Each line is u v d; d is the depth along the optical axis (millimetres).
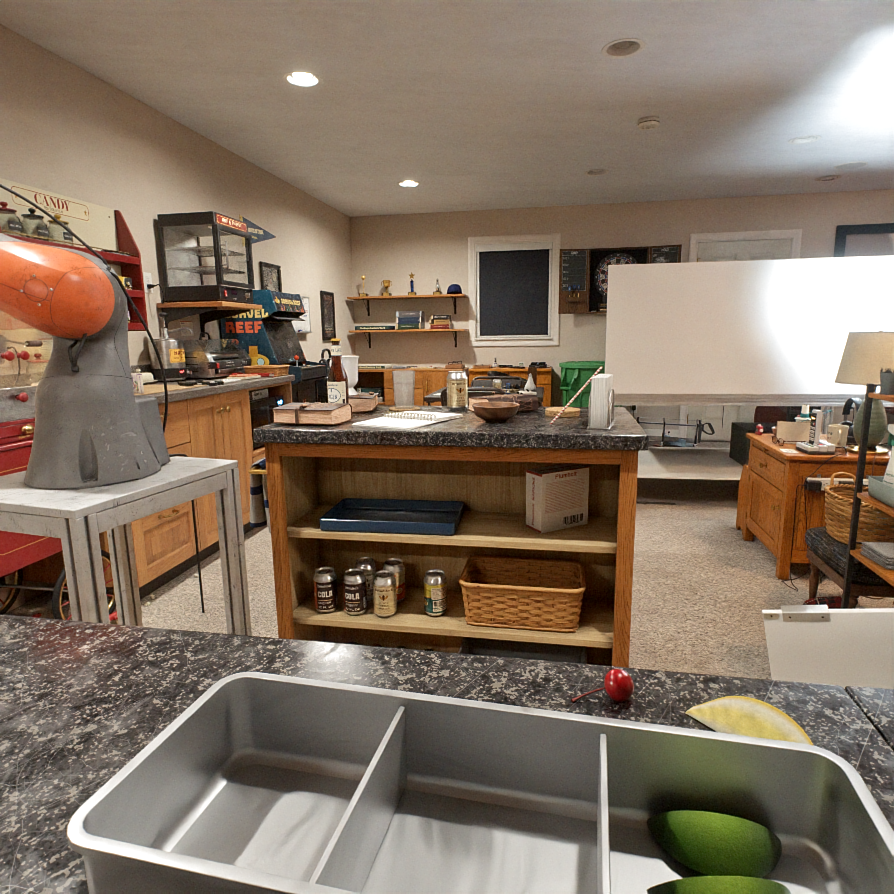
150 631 482
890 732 349
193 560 3046
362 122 3691
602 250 6130
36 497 1054
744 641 2237
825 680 1339
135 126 3282
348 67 2936
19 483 1160
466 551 1841
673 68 2995
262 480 1722
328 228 5998
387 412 1853
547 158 4498
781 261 3432
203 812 295
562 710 374
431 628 1627
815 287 3429
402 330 6416
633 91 3273
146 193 3379
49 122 2736
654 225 6039
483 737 299
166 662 435
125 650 453
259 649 452
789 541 2750
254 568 3010
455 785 307
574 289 6172
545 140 4080
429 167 4696
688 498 4175
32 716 375
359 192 5478
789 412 5475
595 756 287
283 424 1625
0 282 1033
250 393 3584
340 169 4718
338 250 6276
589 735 286
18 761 335
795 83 3196
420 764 311
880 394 1946
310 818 291
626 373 3682
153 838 271
